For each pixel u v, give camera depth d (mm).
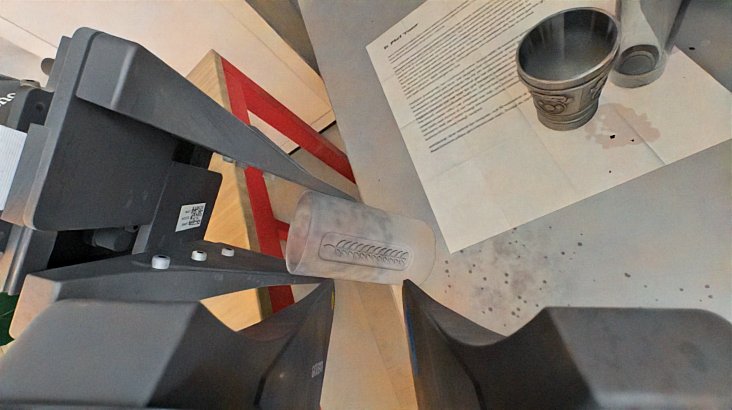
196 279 131
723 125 168
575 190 194
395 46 316
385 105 299
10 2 885
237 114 441
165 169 138
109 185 112
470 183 231
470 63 263
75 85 90
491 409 53
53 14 931
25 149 92
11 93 125
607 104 200
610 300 170
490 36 261
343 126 321
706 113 173
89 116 97
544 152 211
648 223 172
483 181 226
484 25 268
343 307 1290
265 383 59
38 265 103
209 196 182
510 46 248
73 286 95
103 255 144
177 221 159
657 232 169
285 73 1276
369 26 348
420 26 306
